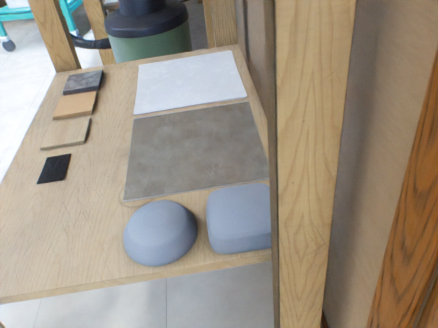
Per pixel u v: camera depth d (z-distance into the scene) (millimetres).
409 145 323
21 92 1807
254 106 898
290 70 344
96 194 724
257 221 586
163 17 1321
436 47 267
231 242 573
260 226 578
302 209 456
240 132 824
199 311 842
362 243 467
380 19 339
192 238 601
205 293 875
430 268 304
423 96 292
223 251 581
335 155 410
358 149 435
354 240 494
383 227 399
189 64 1111
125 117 929
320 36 327
